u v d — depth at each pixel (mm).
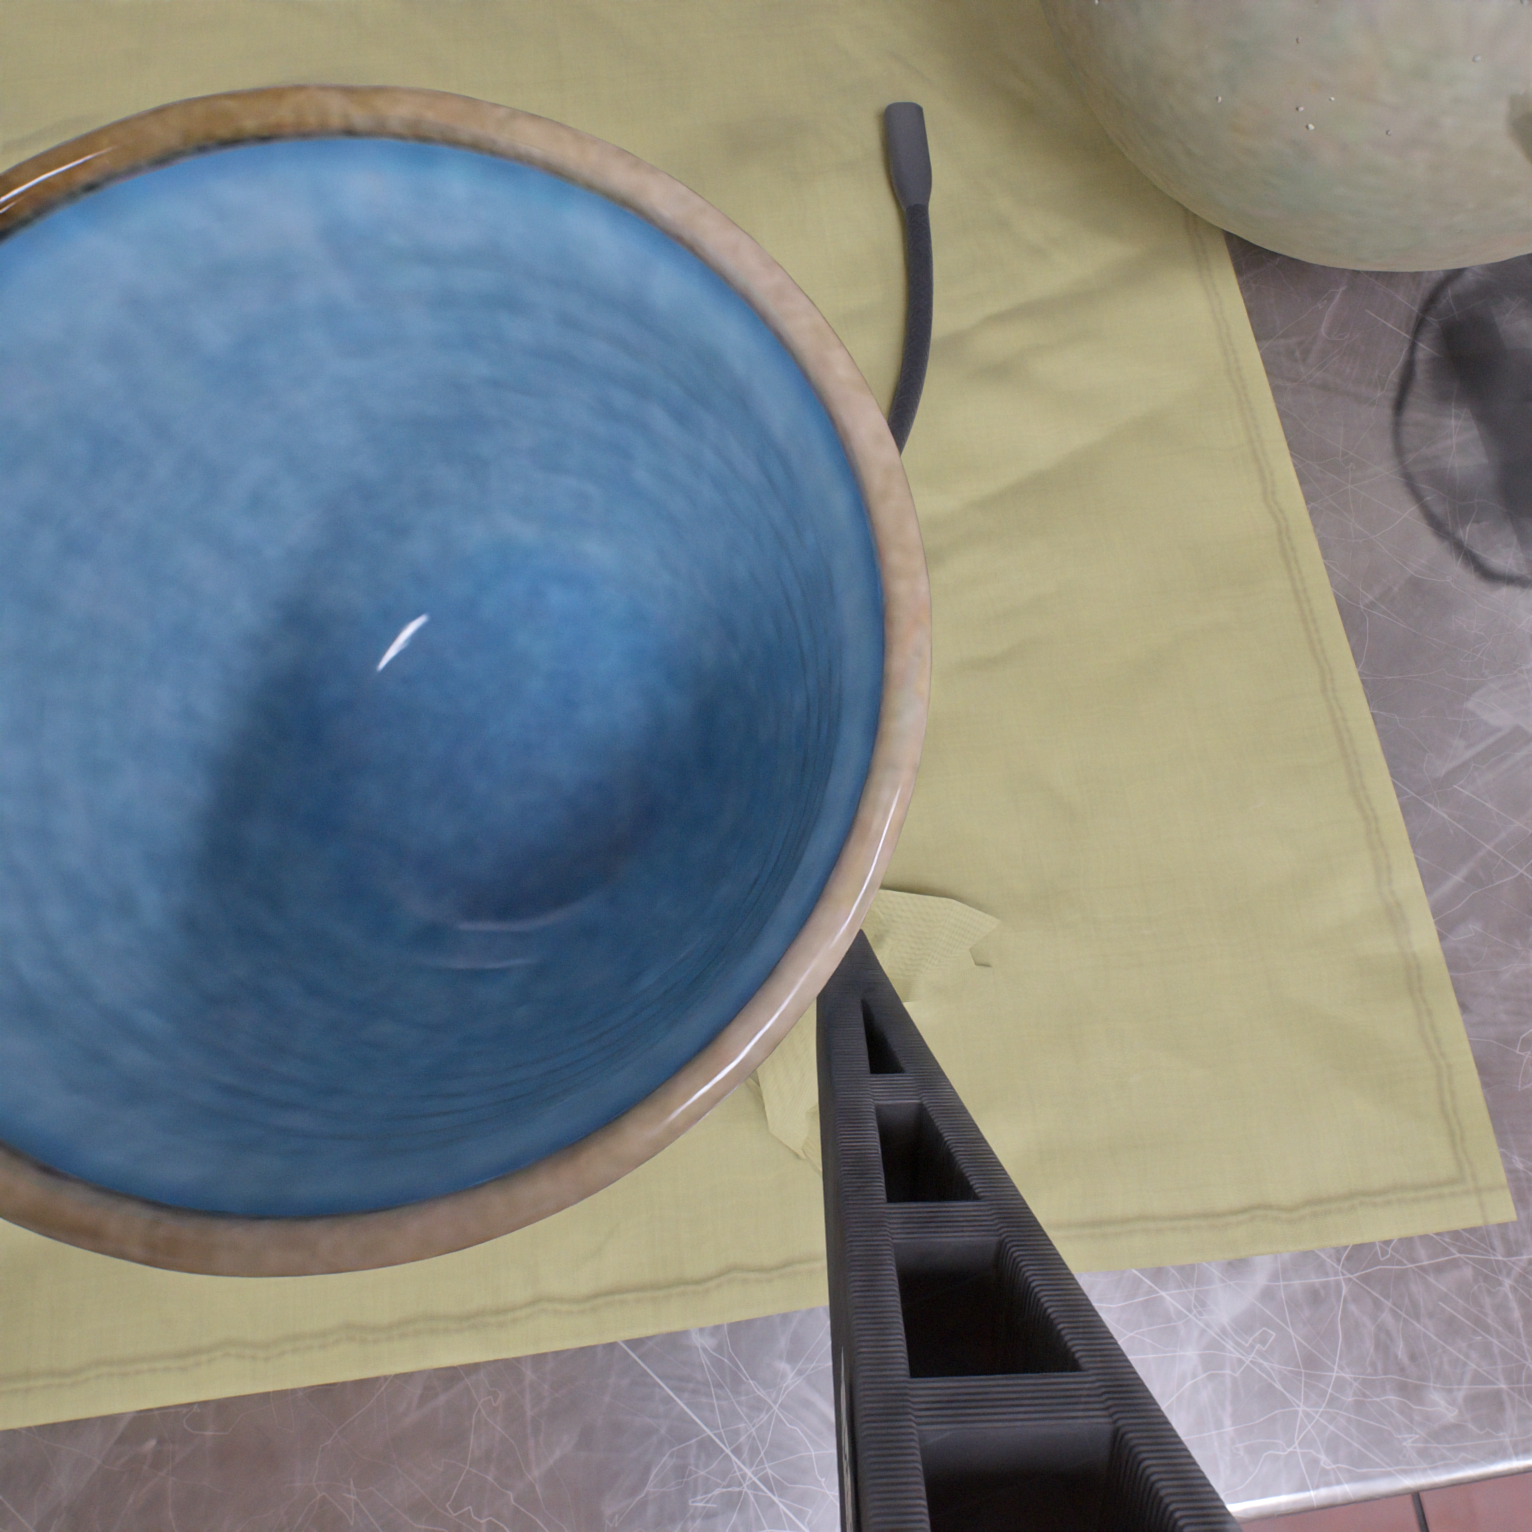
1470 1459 278
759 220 388
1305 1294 288
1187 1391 281
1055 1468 68
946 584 347
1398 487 363
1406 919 318
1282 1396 281
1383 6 254
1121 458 363
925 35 416
